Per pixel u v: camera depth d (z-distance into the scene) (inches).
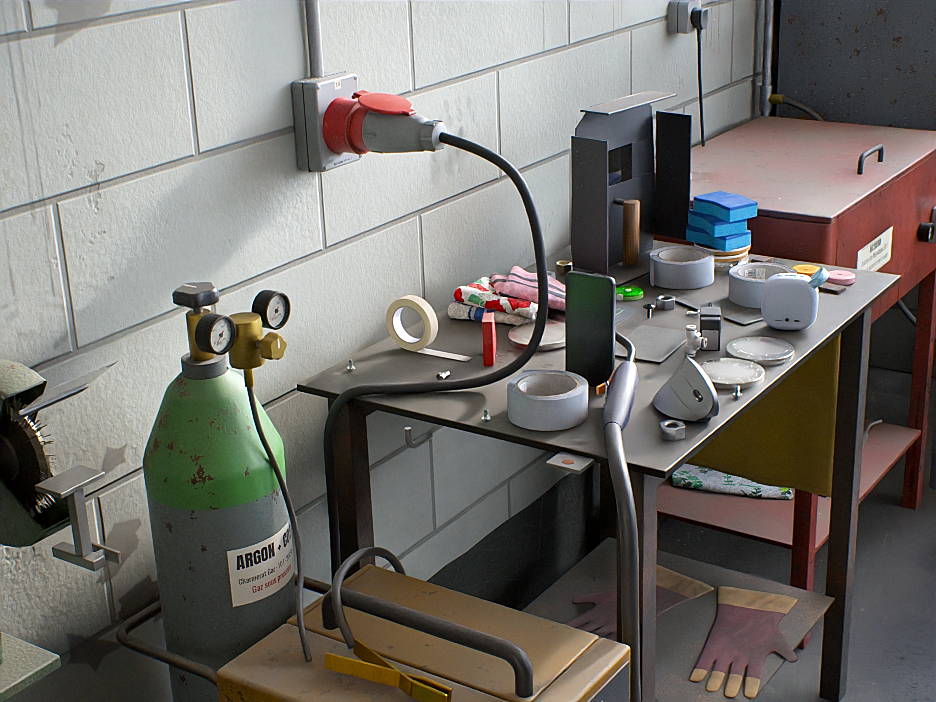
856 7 130.92
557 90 106.97
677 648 100.55
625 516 69.35
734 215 98.37
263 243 82.59
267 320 69.93
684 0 119.66
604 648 69.75
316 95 81.37
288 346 86.04
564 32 106.38
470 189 99.52
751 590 107.04
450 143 79.20
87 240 71.61
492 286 94.21
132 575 78.34
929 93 129.68
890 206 113.95
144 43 72.51
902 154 119.27
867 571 127.14
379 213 91.30
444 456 102.63
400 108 80.44
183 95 75.36
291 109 82.62
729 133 129.03
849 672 112.67
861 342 98.56
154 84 73.54
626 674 69.73
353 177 88.46
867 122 133.71
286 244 84.29
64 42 68.33
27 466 59.99
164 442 70.94
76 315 71.85
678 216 103.07
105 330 73.64
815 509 112.20
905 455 148.99
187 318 70.64
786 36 135.46
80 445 73.56
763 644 100.34
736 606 105.24
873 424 135.20
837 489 103.16
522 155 104.44
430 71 93.24
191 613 73.12
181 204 76.60
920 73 129.57
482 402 79.67
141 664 80.14
